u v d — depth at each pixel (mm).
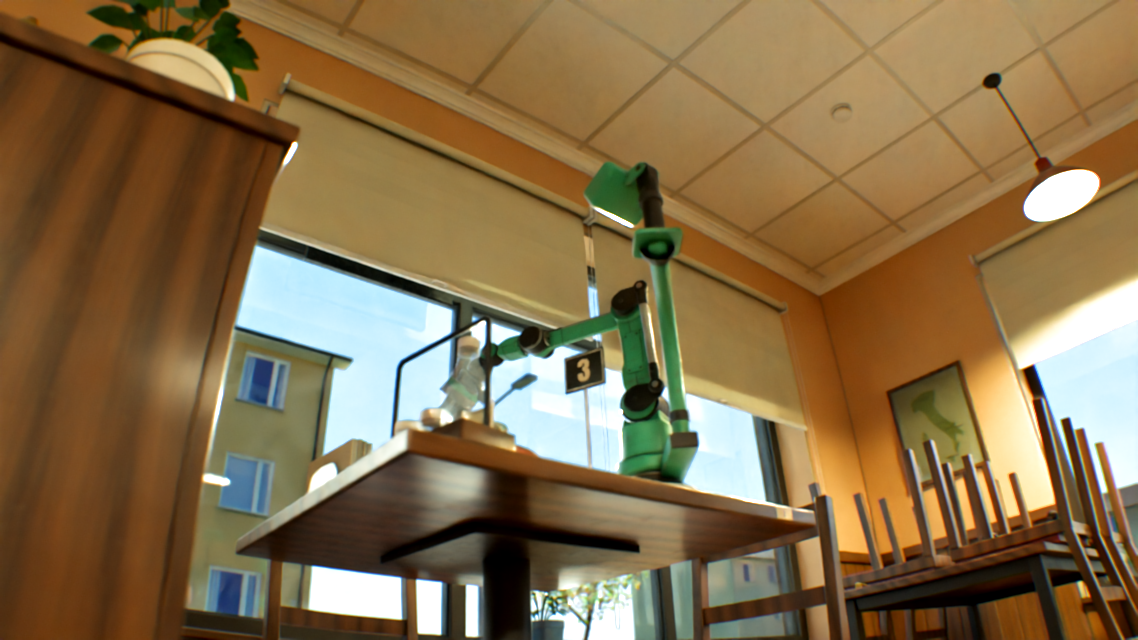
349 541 992
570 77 2770
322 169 2211
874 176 3336
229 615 1626
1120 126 2851
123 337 484
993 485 2419
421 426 859
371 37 2531
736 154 3201
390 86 2651
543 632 2031
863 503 2676
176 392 495
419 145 2557
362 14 2430
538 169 3000
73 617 380
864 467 3622
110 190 524
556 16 2496
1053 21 2419
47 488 404
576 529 941
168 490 460
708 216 3618
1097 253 2813
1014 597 2727
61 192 493
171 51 686
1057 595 2573
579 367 970
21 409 413
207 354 527
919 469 3330
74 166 509
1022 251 3148
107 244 504
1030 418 2933
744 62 2706
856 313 3964
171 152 577
